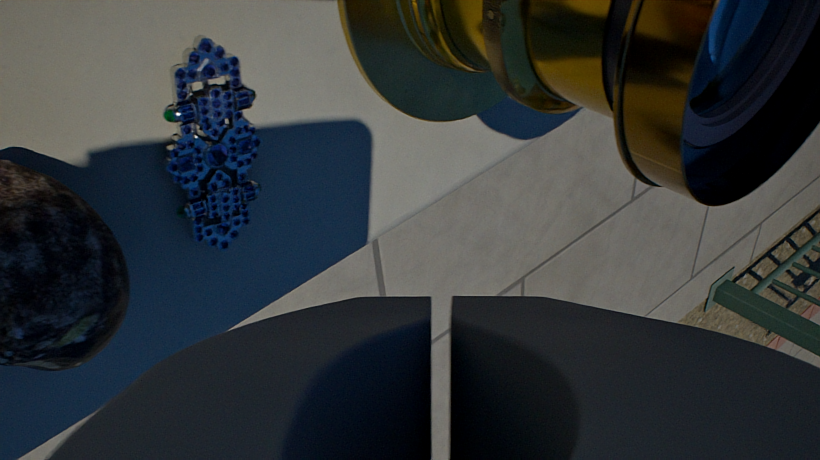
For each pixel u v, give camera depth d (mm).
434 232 1130
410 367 88
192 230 200
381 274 1105
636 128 158
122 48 169
